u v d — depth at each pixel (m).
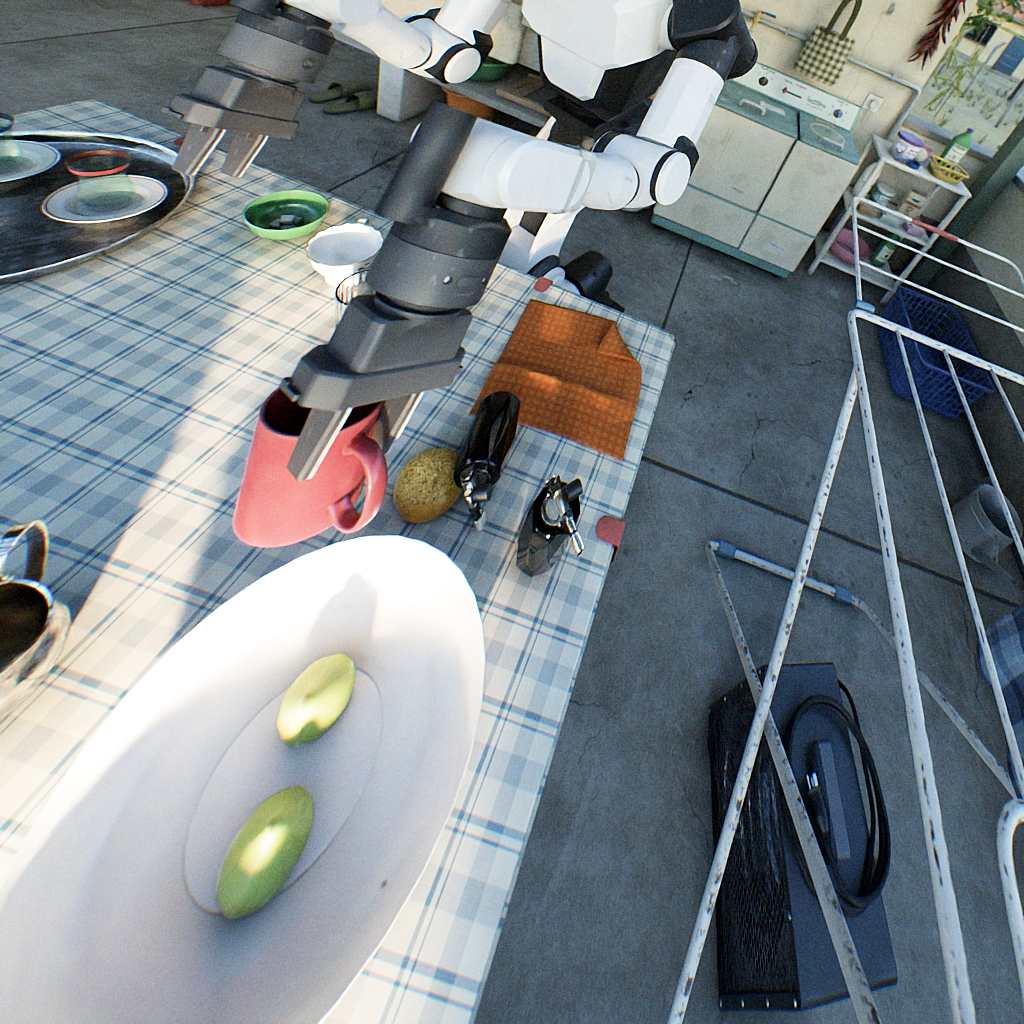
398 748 0.386
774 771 0.741
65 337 0.537
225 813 0.340
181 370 0.551
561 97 0.921
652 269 2.016
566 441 0.645
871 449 0.643
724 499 1.326
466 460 0.529
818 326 2.110
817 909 0.647
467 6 0.804
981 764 1.053
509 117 2.625
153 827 0.322
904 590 1.302
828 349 2.007
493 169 0.354
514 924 0.700
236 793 0.348
